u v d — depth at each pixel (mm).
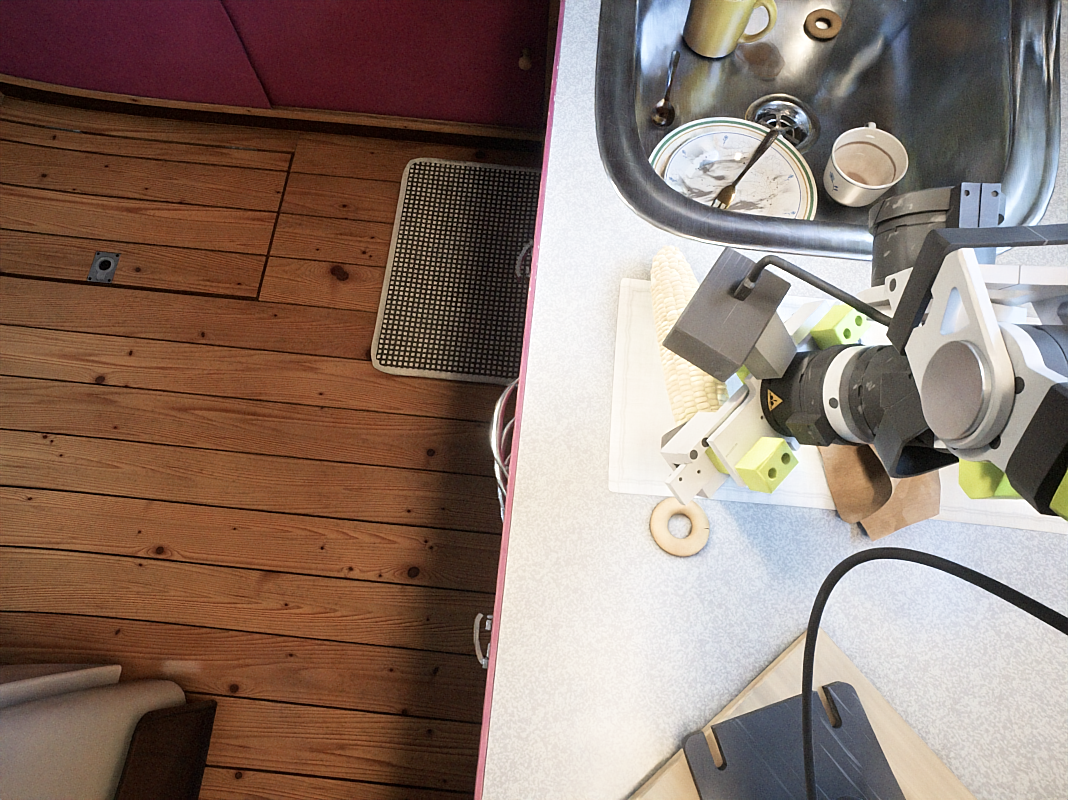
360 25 1300
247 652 1257
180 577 1298
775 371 415
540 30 1271
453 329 1465
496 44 1312
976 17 737
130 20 1341
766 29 815
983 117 694
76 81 1522
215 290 1492
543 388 568
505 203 1567
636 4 702
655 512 530
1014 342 258
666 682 497
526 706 490
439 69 1387
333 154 1610
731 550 528
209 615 1277
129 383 1421
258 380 1427
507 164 1608
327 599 1289
